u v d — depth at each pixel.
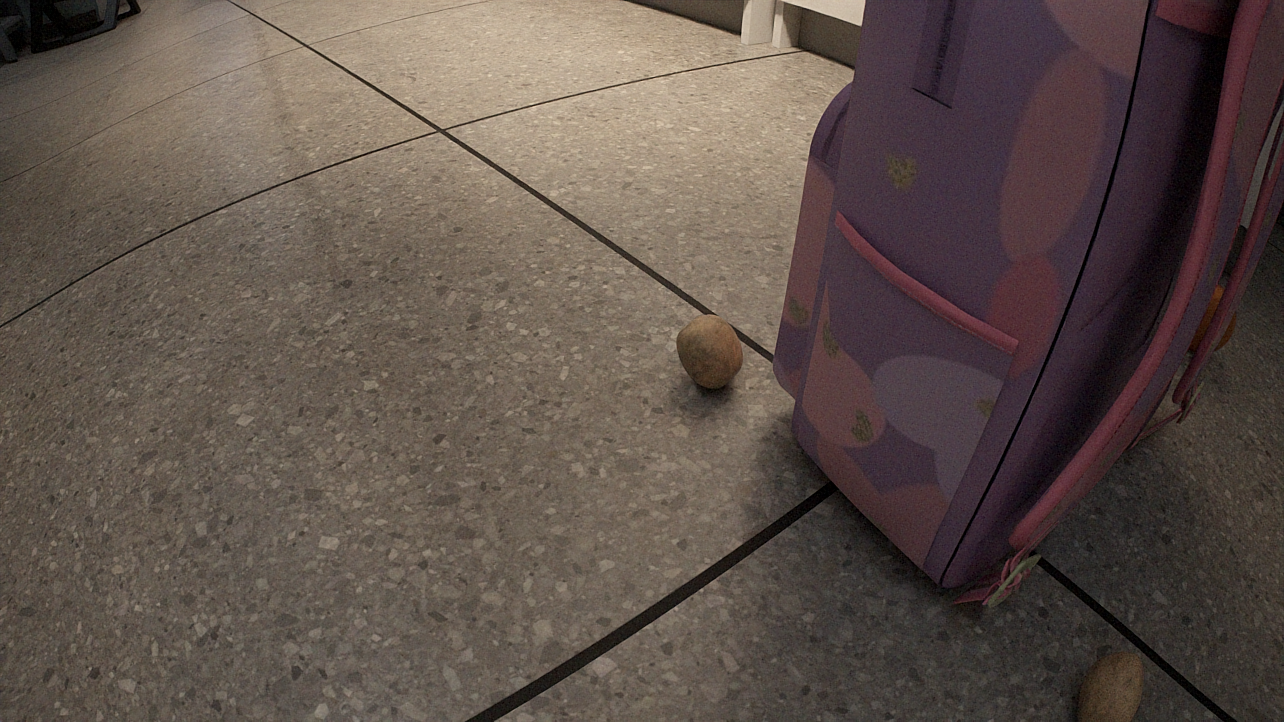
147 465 0.441
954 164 0.267
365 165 0.796
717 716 0.342
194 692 0.319
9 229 0.742
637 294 0.611
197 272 0.628
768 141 0.869
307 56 1.184
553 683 0.354
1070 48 0.204
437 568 0.403
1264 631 0.344
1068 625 0.374
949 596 0.396
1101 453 0.286
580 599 0.393
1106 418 0.271
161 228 0.699
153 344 0.543
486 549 0.415
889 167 0.301
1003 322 0.277
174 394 0.498
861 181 0.325
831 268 0.362
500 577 0.401
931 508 0.349
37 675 0.295
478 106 0.935
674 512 0.442
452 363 0.537
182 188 0.775
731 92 1.002
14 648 0.305
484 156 0.812
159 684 0.316
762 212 0.728
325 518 0.423
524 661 0.362
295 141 0.862
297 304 0.589
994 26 0.225
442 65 1.084
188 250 0.660
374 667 0.351
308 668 0.345
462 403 0.506
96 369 0.515
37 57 1.943
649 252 0.661
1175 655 0.344
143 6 2.509
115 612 0.345
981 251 0.270
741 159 0.823
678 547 0.422
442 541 0.418
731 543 0.425
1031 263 0.256
